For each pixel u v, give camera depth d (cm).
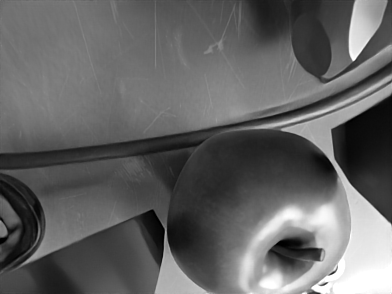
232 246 8.4
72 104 11.4
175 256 10.3
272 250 10.0
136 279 9.1
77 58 10.9
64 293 6.6
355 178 8.1
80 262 7.2
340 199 8.6
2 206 10.9
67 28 10.6
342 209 8.7
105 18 10.6
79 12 10.5
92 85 11.2
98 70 11.1
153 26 10.8
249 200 7.9
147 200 13.5
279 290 10.1
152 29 10.8
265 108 12.3
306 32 9.3
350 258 16.4
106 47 10.8
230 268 8.9
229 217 8.1
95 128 11.9
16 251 11.6
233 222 8.1
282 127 12.3
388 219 7.2
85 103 11.5
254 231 8.1
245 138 8.5
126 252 8.9
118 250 8.5
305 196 8.1
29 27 10.6
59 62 10.9
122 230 8.9
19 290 5.6
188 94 11.7
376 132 6.4
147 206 13.6
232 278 9.1
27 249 11.3
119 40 10.8
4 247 11.7
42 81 11.1
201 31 11.0
